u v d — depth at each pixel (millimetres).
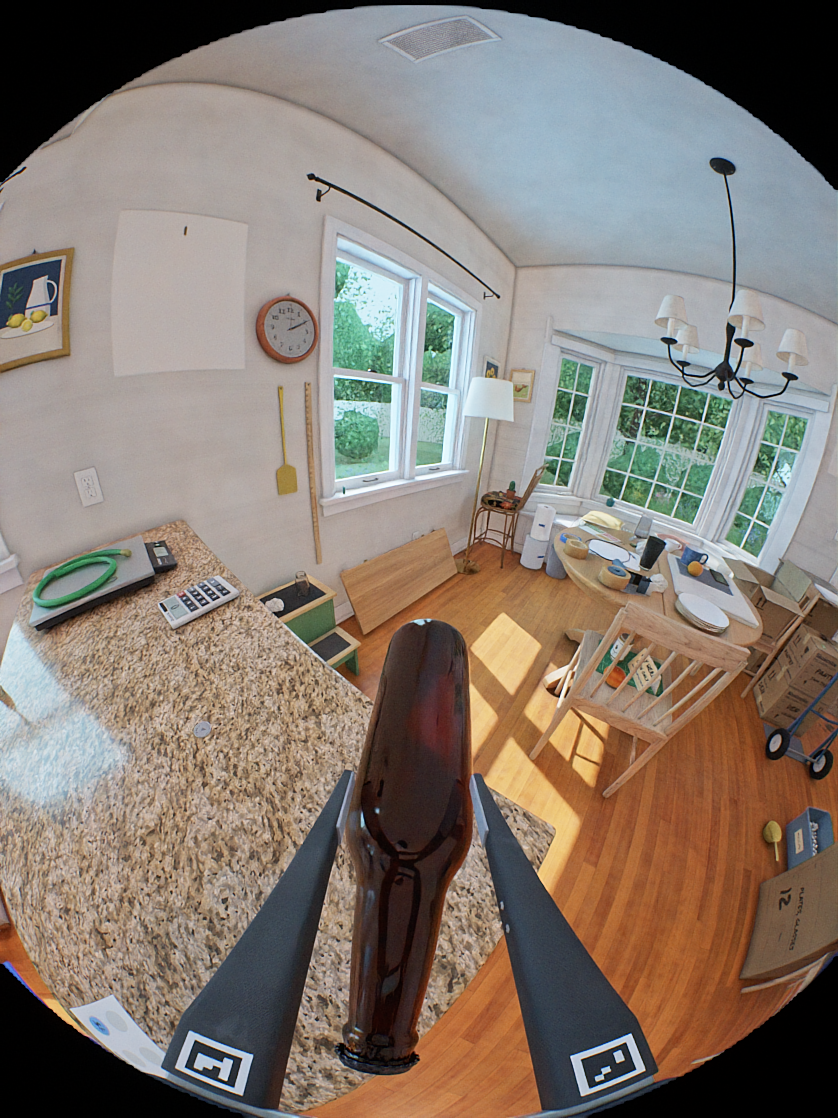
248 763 283
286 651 447
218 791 247
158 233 418
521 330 2102
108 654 373
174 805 220
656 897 554
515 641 1805
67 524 606
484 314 1813
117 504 726
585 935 507
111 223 286
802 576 976
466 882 200
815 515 1136
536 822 249
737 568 1301
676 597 944
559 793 983
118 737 263
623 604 887
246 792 254
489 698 1417
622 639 1003
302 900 54
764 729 1066
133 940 87
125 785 217
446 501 2393
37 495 501
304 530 1416
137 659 379
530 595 2286
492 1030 272
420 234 1034
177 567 637
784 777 772
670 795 897
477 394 1806
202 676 379
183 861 175
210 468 949
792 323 759
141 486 773
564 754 1138
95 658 358
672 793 903
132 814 194
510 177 808
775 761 872
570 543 1189
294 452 1208
